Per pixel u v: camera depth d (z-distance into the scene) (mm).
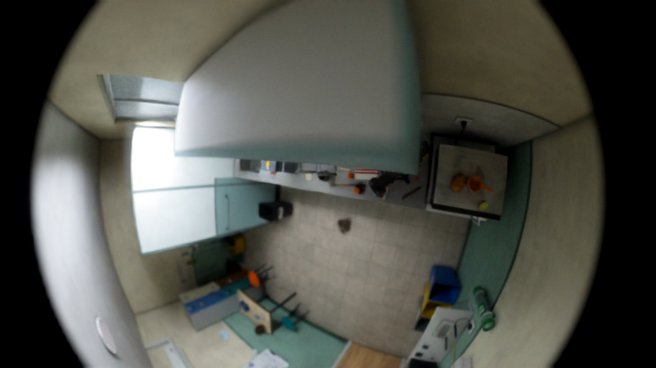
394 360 1922
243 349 1999
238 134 287
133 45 180
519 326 261
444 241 1715
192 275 2890
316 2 185
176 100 845
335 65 183
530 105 249
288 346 2250
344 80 180
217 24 253
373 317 2225
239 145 291
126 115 838
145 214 1226
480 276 939
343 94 182
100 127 697
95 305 362
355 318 2384
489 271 813
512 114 370
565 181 182
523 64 139
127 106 677
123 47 158
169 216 1477
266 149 253
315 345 2330
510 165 731
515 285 443
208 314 2267
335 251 2499
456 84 400
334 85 187
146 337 1318
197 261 3006
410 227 1937
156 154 1274
